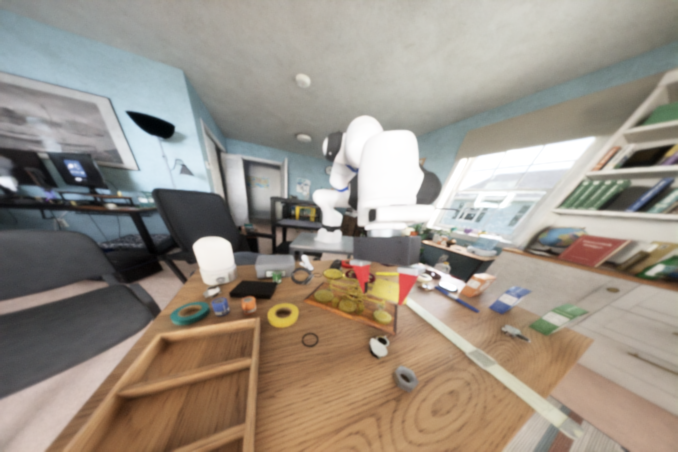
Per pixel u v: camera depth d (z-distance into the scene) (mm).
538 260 1073
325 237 927
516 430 196
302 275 534
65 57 1239
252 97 1770
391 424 190
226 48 1193
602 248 895
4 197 1186
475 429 193
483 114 1608
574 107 1121
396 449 170
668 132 820
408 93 1459
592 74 1080
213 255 384
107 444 151
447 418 201
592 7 765
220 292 399
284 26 996
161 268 1522
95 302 594
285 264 479
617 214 894
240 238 1246
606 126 1030
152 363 221
